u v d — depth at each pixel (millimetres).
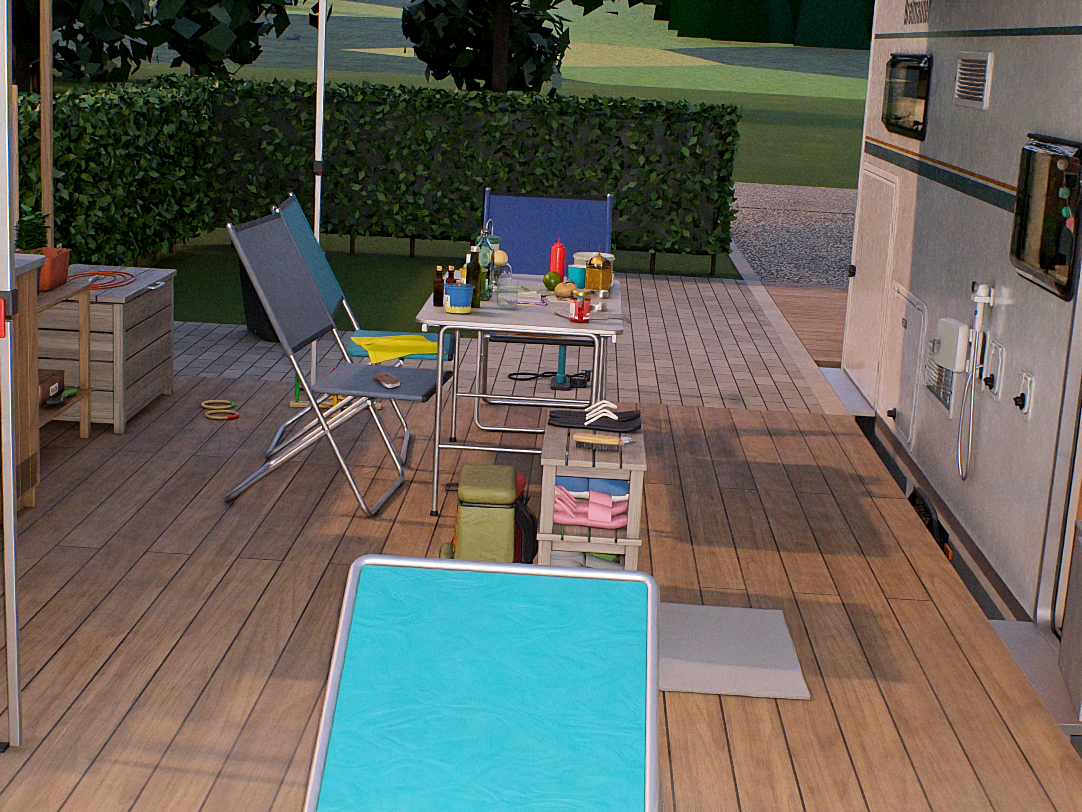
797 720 4028
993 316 5541
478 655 2770
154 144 10058
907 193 7187
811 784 3676
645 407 7448
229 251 11843
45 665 4110
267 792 3495
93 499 5558
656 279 11583
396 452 6161
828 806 3571
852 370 8333
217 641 4339
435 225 11712
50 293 5967
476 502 4366
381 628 2808
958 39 6325
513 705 2693
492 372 8043
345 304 6571
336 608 4639
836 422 7353
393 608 2842
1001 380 5370
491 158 11606
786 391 7972
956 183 6221
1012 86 5455
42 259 5220
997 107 5647
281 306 5497
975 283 5552
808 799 3600
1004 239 5452
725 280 11725
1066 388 4639
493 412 7184
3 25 3257
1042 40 5110
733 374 8321
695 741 3875
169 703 3925
